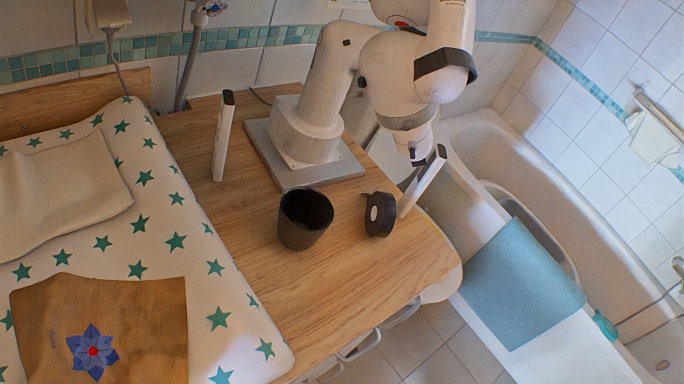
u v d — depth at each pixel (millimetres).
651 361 1387
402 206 756
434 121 1324
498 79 1884
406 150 477
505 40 1587
